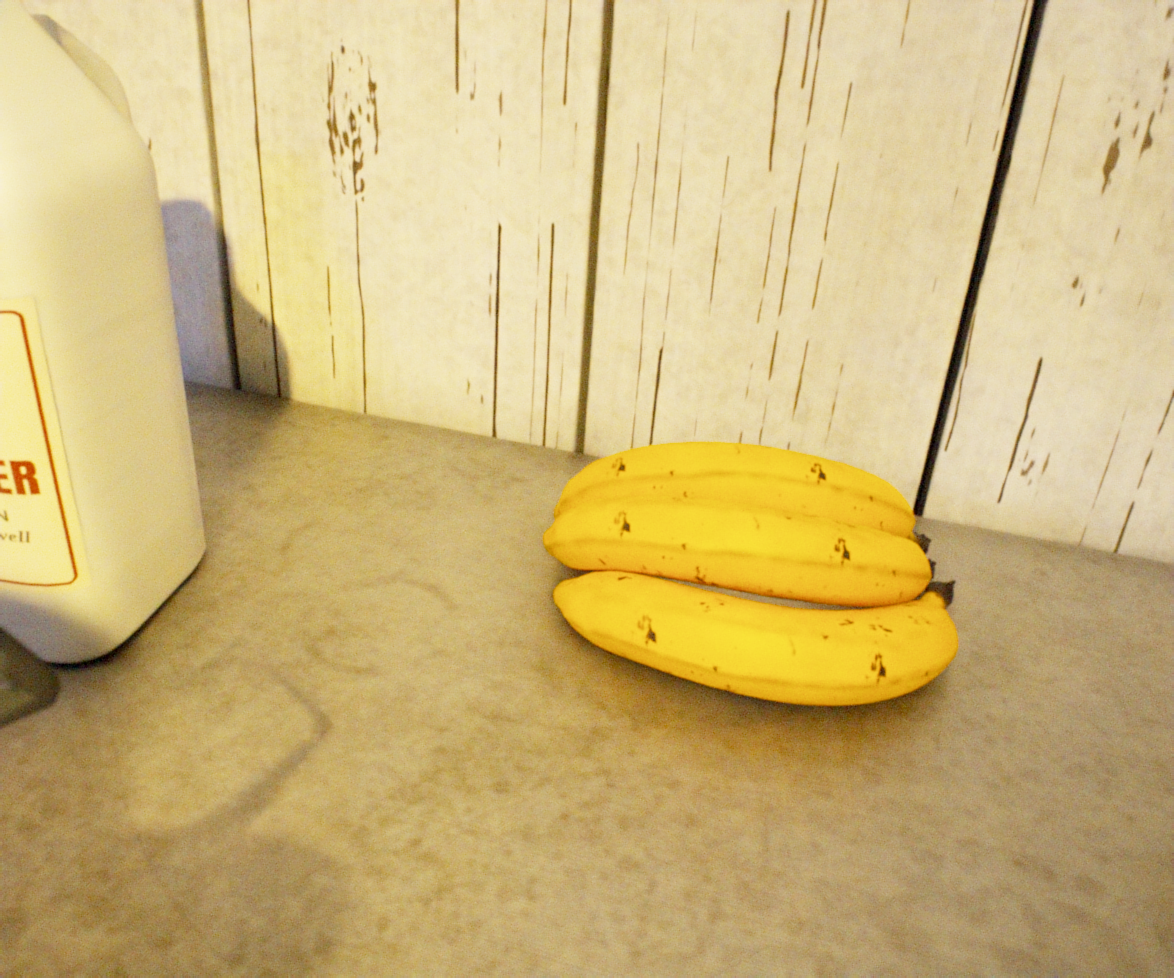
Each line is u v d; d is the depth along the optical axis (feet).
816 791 1.046
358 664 1.189
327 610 1.280
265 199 1.692
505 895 0.909
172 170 1.710
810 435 1.596
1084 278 1.377
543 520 1.513
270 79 1.592
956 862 0.968
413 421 1.809
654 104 1.436
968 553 1.498
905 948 0.878
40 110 0.954
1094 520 1.528
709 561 1.161
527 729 1.107
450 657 1.211
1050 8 1.243
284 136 1.630
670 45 1.393
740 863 0.956
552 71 1.460
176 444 1.230
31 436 0.998
